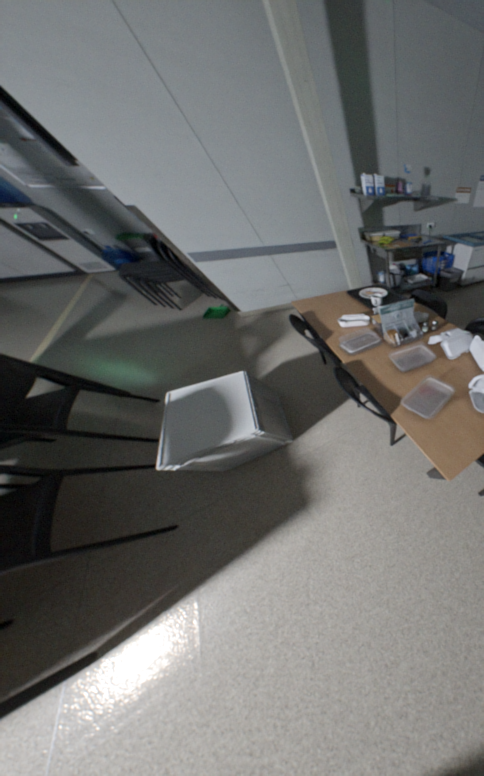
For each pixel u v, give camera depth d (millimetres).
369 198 1921
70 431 1000
